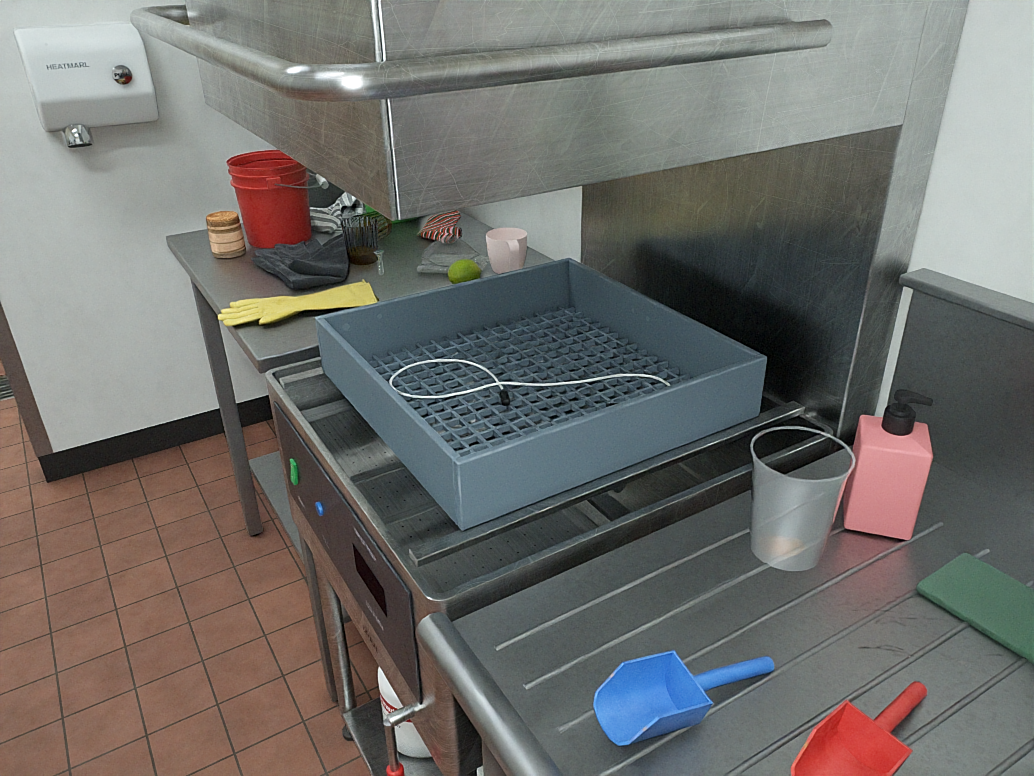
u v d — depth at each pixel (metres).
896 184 1.032
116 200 2.453
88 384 2.625
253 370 2.898
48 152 2.316
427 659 0.976
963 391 1.093
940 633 0.879
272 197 1.854
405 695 1.120
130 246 2.524
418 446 1.047
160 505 2.561
